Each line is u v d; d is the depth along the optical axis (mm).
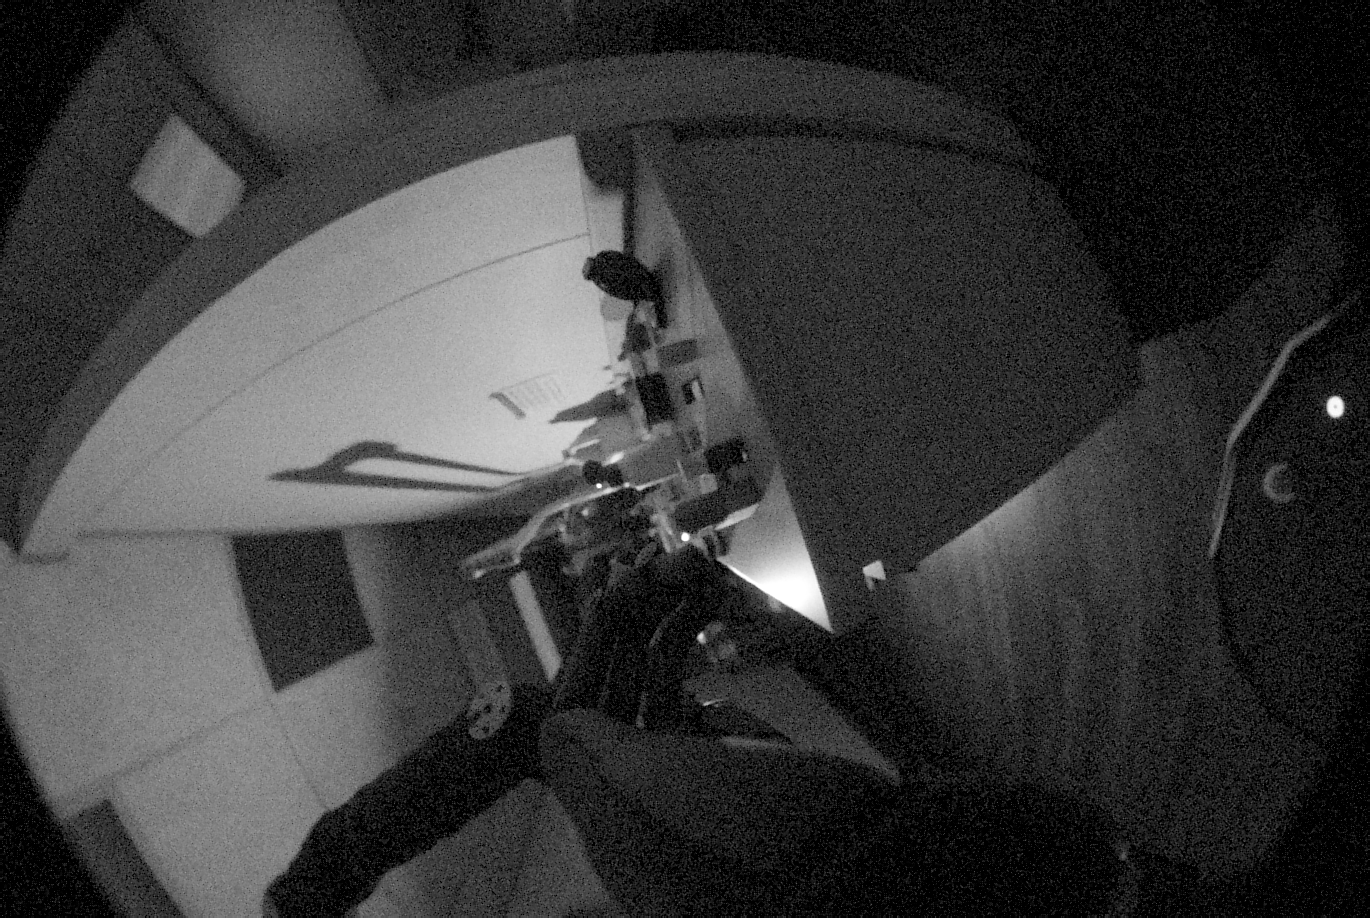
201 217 594
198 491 388
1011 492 243
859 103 278
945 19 340
